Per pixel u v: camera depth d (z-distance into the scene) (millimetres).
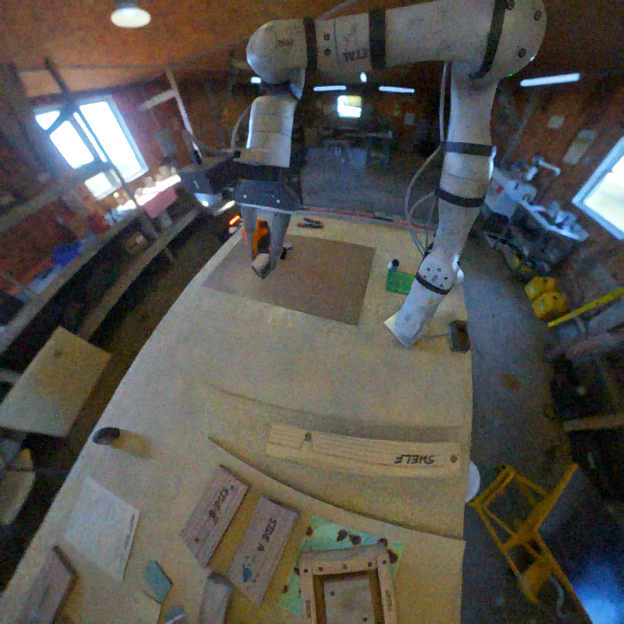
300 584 218
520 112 1995
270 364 605
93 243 1332
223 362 609
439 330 660
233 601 207
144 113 1832
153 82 1682
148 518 308
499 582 528
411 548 273
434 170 4881
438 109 5013
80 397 1250
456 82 174
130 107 1610
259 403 523
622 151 816
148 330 1830
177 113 2337
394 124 5990
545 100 1457
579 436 861
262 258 377
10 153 721
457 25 97
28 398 833
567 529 351
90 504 294
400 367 580
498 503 821
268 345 644
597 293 1174
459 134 218
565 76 840
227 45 1313
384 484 383
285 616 195
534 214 1556
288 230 1064
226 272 883
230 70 2182
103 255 2012
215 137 3424
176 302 793
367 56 149
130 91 1501
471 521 792
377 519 328
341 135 6888
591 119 976
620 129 746
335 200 3320
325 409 520
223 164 179
